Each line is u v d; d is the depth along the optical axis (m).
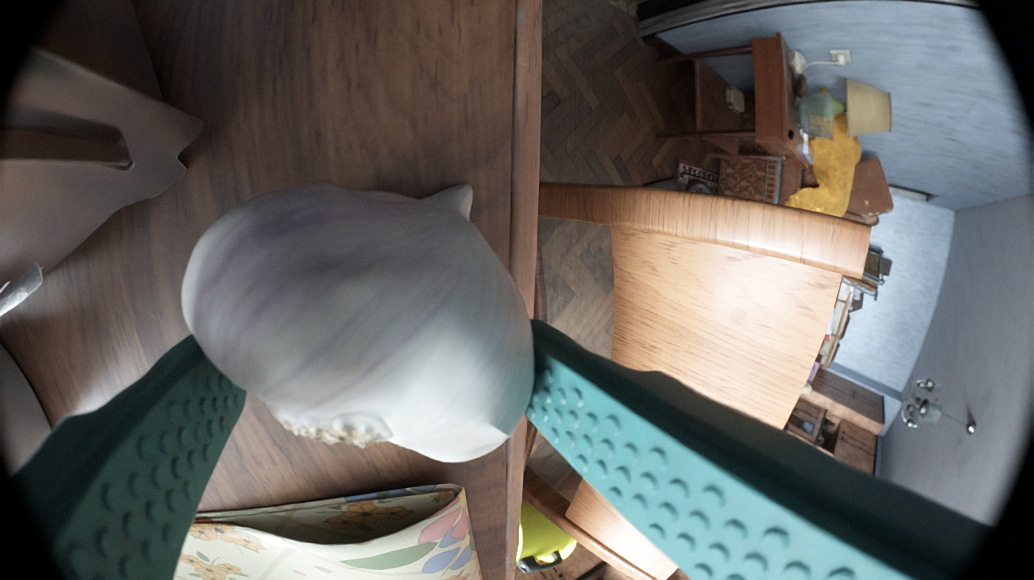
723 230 0.130
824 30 0.468
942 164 0.669
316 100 0.058
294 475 0.079
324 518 0.084
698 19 0.736
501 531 0.149
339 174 0.067
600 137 1.023
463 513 0.103
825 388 2.705
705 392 0.173
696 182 1.343
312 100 0.057
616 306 0.210
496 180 0.089
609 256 1.209
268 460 0.073
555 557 1.036
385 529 0.097
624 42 0.954
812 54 0.636
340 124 0.063
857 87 0.537
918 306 1.870
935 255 1.572
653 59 1.051
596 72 0.934
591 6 0.838
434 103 0.073
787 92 0.639
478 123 0.081
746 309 0.138
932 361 1.367
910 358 1.954
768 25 0.606
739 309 0.141
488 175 0.087
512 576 0.186
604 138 1.033
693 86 1.231
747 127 1.233
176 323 0.051
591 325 1.270
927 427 1.013
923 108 0.427
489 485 0.129
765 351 0.135
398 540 0.080
